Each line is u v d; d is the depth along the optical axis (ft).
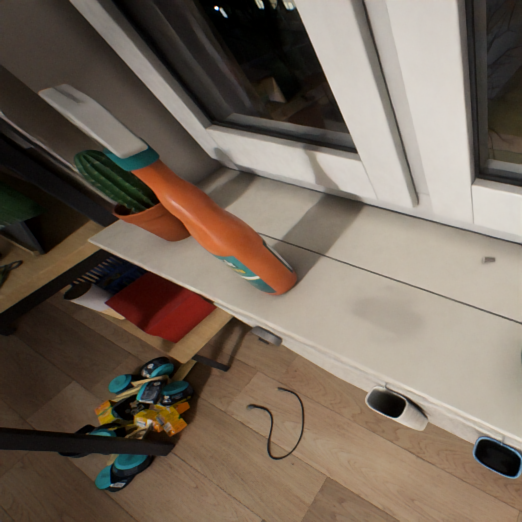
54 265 2.308
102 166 1.348
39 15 1.340
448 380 1.110
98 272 4.395
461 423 1.587
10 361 4.510
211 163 2.118
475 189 1.241
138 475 3.458
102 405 3.866
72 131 1.611
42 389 4.196
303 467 3.406
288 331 1.285
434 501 3.139
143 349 4.498
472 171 1.207
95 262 2.560
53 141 1.913
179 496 3.306
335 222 1.716
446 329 1.243
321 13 0.911
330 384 3.988
